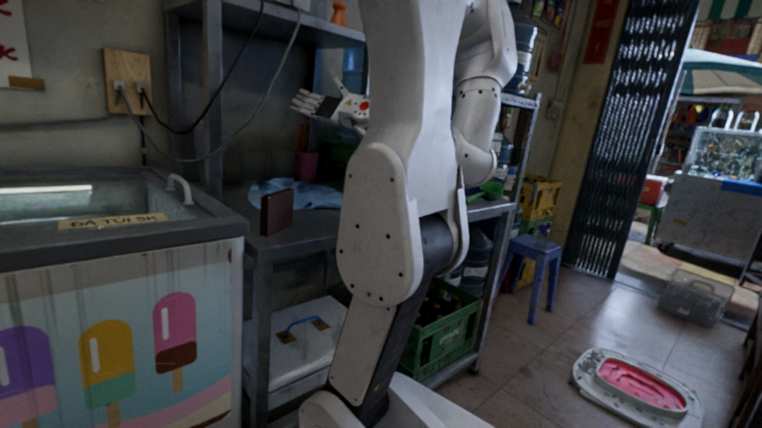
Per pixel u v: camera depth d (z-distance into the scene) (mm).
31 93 873
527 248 2129
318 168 1496
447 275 1779
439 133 612
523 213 2410
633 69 2694
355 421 732
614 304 2527
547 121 2847
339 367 750
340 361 745
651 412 1539
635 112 2713
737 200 3389
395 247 553
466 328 1639
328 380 789
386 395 833
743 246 3393
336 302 1312
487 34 705
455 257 714
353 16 1417
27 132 887
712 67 3878
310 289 1643
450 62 610
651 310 2504
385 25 548
